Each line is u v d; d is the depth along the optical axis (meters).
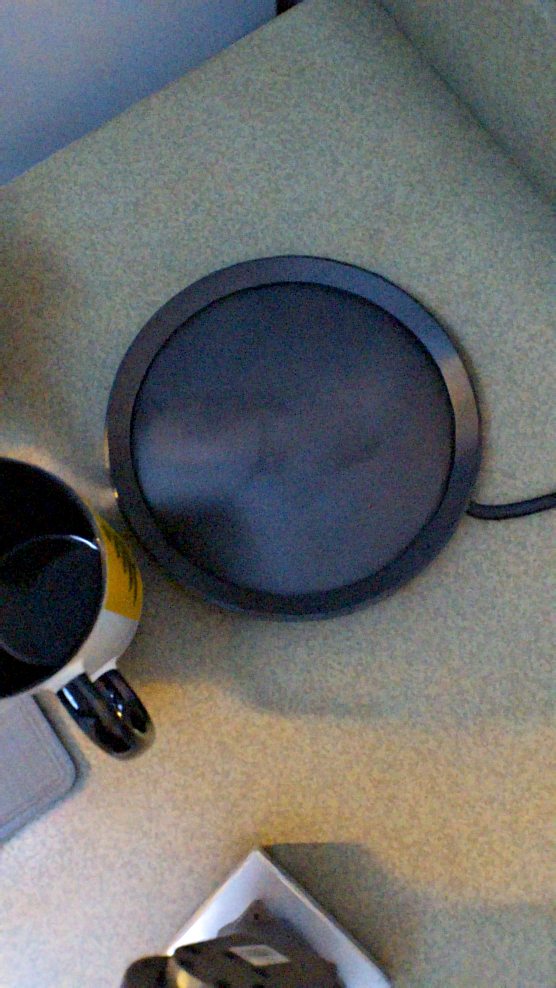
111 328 0.435
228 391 0.411
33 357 0.433
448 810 0.387
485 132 0.455
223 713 0.397
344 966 0.359
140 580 0.391
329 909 0.379
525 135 0.427
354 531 0.397
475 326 0.433
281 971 0.277
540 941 0.375
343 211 0.447
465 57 0.431
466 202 0.447
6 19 0.434
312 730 0.395
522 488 0.416
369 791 0.389
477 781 0.389
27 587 0.401
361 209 0.447
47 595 0.400
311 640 0.403
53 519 0.401
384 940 0.376
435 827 0.385
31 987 0.374
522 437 0.421
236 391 0.411
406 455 0.404
